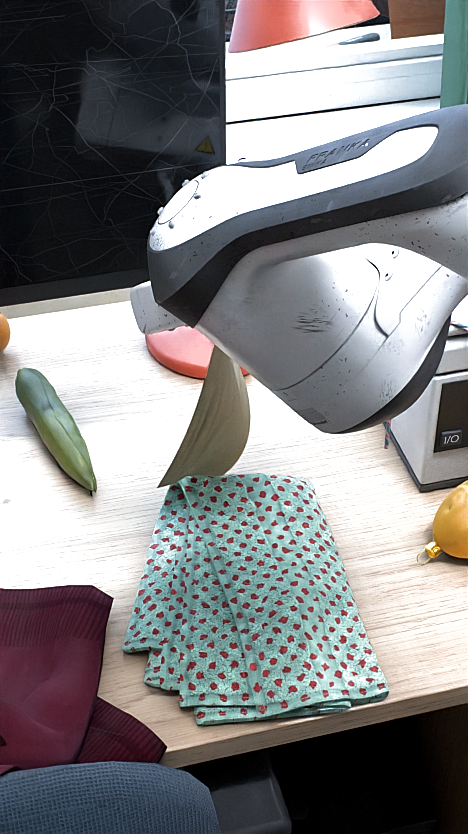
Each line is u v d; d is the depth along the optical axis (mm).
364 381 717
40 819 624
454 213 561
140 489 1153
